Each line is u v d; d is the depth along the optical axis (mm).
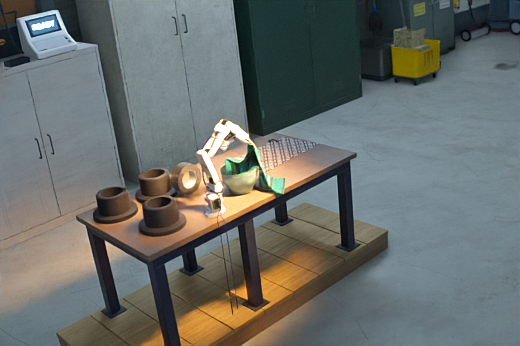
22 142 3749
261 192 2713
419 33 5919
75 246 3755
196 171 2780
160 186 2736
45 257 3665
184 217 2529
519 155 4263
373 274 3133
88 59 3918
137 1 4136
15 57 3914
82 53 3882
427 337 2634
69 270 3496
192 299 2914
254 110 5138
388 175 4202
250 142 2558
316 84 5441
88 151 4062
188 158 4708
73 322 3022
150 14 4224
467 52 7064
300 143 3197
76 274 3447
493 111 5143
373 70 6293
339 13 5440
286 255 3188
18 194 3803
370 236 3268
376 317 2808
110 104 4447
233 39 4739
